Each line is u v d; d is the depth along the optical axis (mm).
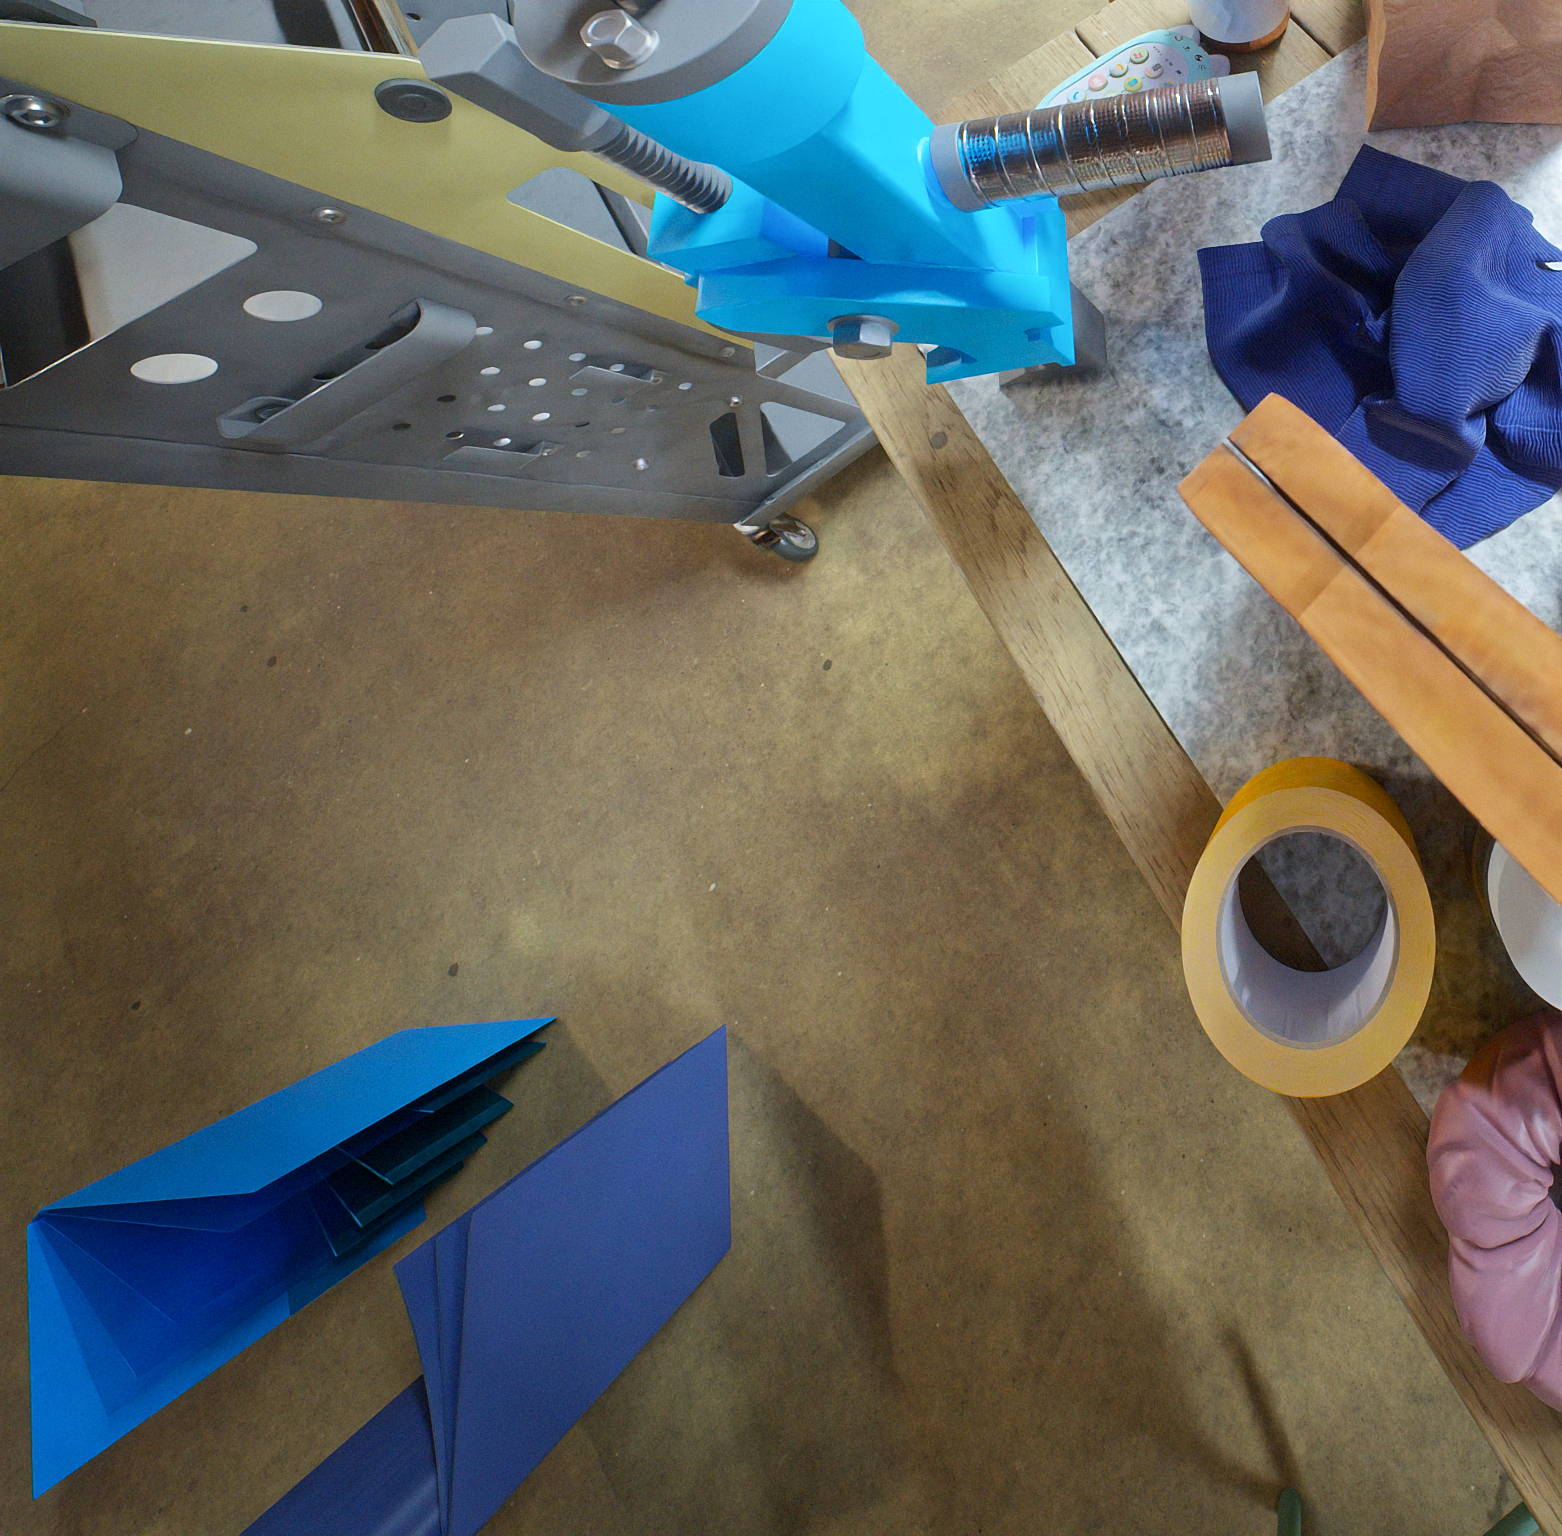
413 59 481
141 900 1069
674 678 1146
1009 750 1092
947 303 267
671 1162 876
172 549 1251
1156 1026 970
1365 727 358
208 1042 1006
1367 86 481
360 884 1065
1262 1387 850
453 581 1213
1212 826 348
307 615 1203
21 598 1232
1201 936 290
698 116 166
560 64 155
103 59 397
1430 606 98
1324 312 410
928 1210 915
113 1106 985
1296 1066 275
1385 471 383
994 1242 902
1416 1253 293
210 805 1109
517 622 1185
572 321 692
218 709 1157
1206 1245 894
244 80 437
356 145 492
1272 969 318
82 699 1171
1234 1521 814
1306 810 303
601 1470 848
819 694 1129
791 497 1095
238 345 535
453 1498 636
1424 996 280
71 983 1037
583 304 683
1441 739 90
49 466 512
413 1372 883
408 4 881
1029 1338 872
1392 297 431
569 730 1126
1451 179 460
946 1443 844
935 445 419
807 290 243
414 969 1026
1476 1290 264
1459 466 382
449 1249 703
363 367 572
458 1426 651
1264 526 106
